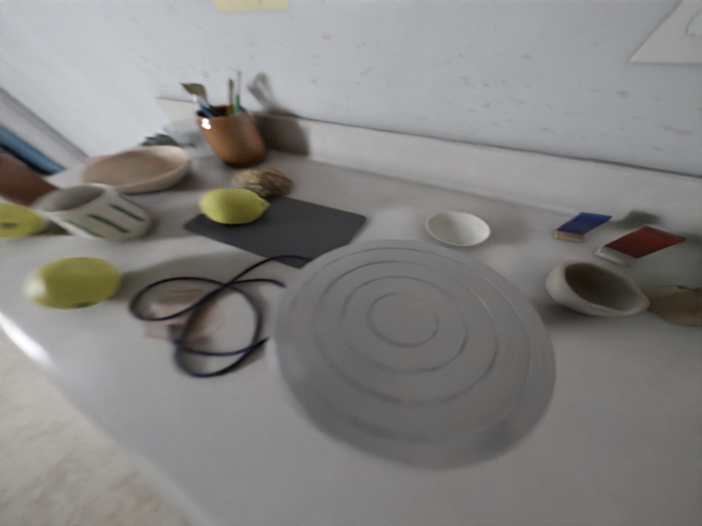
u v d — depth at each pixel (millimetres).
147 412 217
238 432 205
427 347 157
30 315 292
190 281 318
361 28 312
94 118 933
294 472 186
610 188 329
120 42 522
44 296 246
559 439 194
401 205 413
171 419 213
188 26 418
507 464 185
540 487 176
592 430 197
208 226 389
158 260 346
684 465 181
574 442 192
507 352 153
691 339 243
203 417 213
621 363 230
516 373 144
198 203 441
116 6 448
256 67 428
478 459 119
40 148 1308
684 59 221
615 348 240
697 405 205
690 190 292
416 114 375
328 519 169
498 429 126
